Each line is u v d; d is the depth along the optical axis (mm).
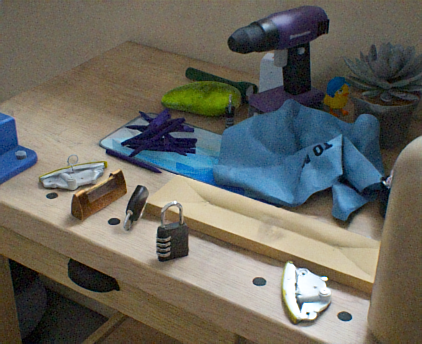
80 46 1792
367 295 966
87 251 1074
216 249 1045
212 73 1545
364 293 969
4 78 2002
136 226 1090
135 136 1264
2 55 1966
